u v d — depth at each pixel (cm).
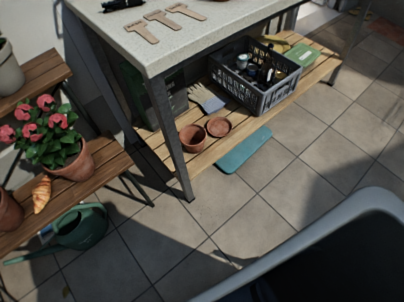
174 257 101.0
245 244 102.5
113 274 97.9
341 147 127.5
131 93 96.6
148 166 127.7
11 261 79.3
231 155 125.4
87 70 89.2
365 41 185.0
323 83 156.9
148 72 42.2
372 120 136.9
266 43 147.8
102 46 86.9
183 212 112.3
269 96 106.2
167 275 97.0
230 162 123.1
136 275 97.4
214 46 55.2
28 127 49.2
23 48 67.8
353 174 117.8
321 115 141.1
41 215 69.2
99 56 82.1
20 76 60.8
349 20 205.5
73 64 83.6
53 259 101.8
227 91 122.3
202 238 105.0
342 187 114.3
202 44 46.5
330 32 193.3
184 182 93.9
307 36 190.3
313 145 129.3
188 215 111.3
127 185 122.0
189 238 105.3
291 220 107.1
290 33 155.0
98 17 53.0
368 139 129.3
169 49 42.9
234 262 98.6
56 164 62.9
